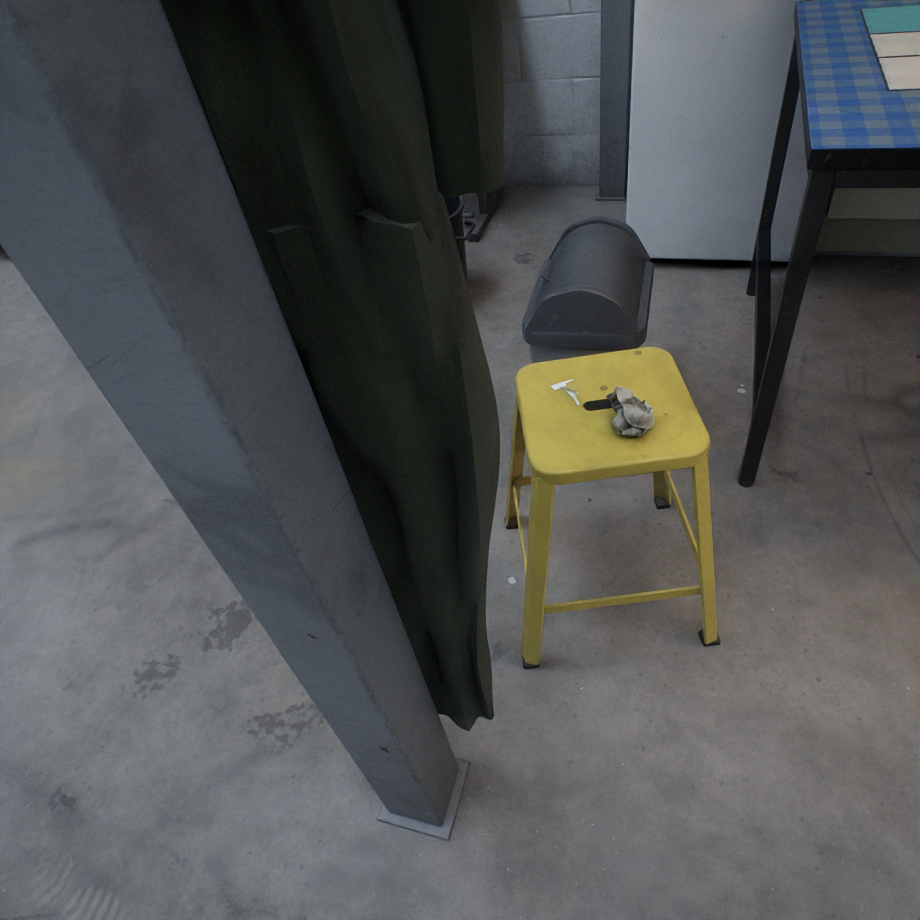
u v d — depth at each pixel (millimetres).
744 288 2065
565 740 1172
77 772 1246
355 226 473
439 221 460
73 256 372
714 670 1225
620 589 1371
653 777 1111
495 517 1548
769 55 1692
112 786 1219
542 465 979
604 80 2310
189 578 1538
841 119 1035
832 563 1350
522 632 1330
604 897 1002
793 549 1384
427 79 421
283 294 505
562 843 1060
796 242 1090
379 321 515
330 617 625
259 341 468
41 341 2395
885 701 1148
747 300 2019
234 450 466
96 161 326
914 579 1302
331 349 535
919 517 1400
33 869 1136
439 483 641
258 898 1061
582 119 2536
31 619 1514
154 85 354
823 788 1067
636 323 1329
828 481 1497
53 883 1116
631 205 2068
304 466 545
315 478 565
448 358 521
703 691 1201
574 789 1113
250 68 416
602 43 2232
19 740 1307
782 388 1728
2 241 379
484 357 575
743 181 1926
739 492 1507
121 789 1213
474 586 736
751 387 1746
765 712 1161
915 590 1285
